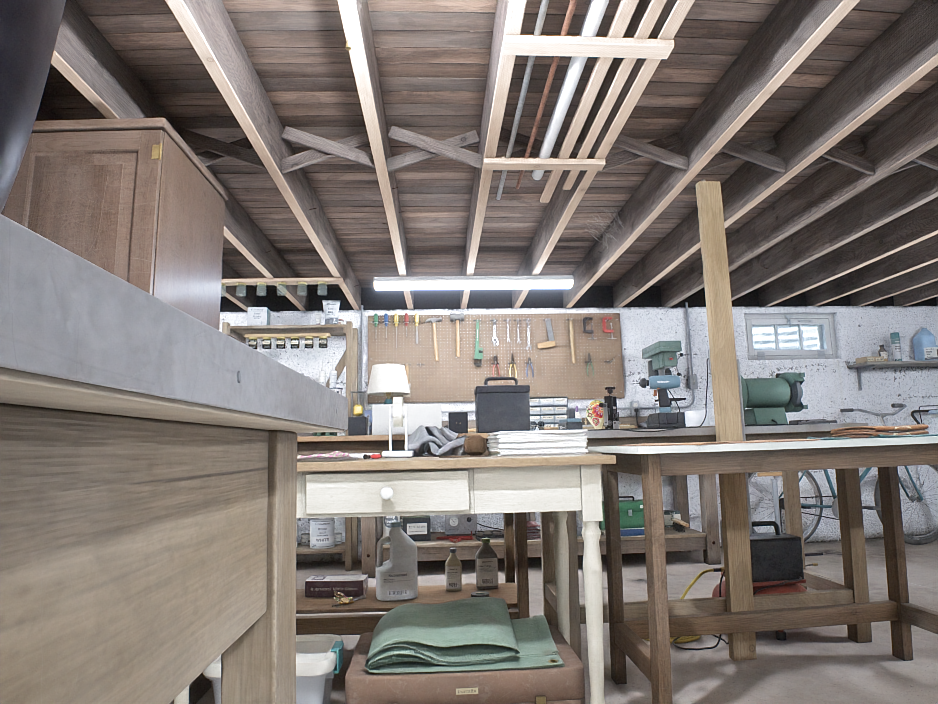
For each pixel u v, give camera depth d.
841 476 2.441
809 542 4.634
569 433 1.960
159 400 0.178
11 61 0.145
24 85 0.151
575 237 3.764
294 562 0.477
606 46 1.586
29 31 0.150
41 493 0.180
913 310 4.964
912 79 1.757
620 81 1.778
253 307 4.397
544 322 4.744
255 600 0.393
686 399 4.749
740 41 1.900
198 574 0.300
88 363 0.137
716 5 1.737
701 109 2.269
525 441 1.939
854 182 2.584
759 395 2.713
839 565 3.766
